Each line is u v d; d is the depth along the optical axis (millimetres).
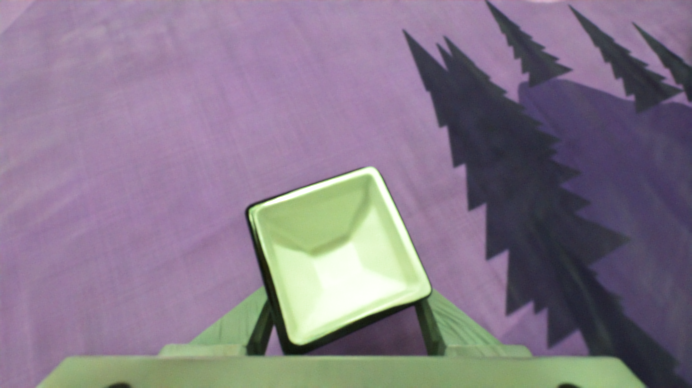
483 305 156
